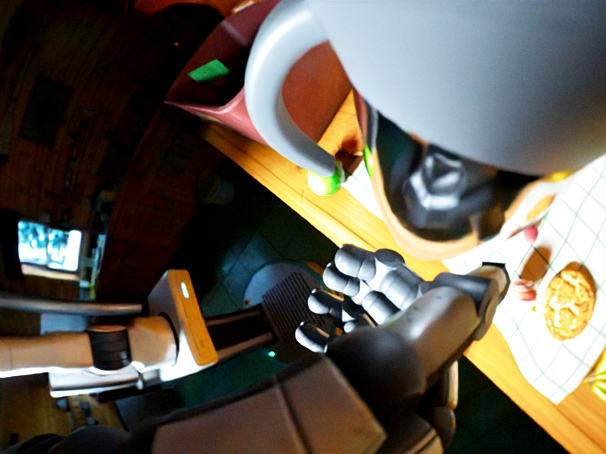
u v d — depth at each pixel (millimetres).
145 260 1942
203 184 1767
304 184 354
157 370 494
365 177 292
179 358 420
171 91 424
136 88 1406
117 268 1731
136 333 381
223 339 789
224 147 524
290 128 98
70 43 694
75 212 1565
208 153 1774
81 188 1501
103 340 296
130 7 231
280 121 84
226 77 319
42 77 674
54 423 1317
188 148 1616
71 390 242
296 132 105
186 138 1549
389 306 112
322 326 900
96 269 1642
